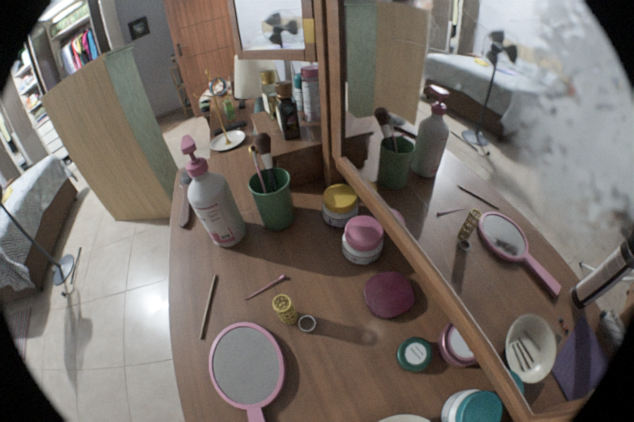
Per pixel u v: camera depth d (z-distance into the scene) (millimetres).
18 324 677
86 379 637
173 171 1448
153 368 789
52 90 688
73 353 722
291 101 420
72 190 1710
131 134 1022
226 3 1990
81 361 705
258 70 742
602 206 61
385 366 251
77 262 1219
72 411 449
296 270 366
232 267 374
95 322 909
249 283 352
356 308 315
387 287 318
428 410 198
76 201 1798
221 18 2098
